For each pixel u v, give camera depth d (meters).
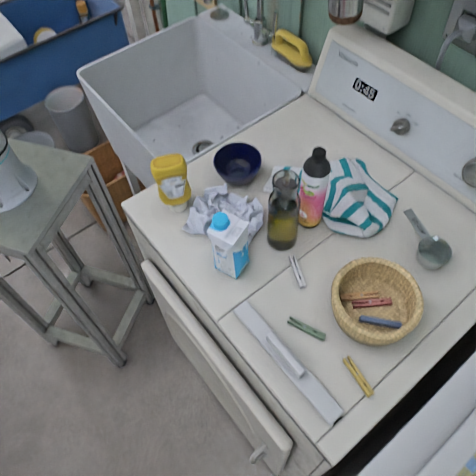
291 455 0.995
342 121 1.136
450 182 0.977
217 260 0.850
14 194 1.071
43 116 2.568
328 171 0.811
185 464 1.517
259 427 0.918
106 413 1.621
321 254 0.912
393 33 1.116
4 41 2.059
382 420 1.577
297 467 1.024
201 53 1.648
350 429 0.721
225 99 1.686
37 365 1.730
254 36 1.422
